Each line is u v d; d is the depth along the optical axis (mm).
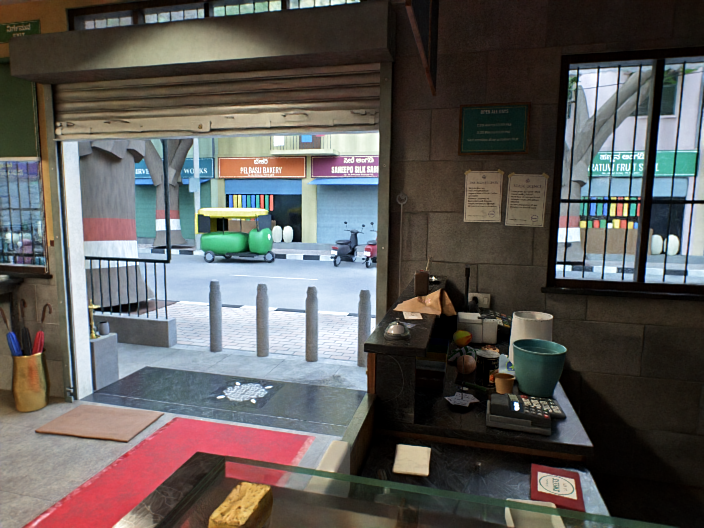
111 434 3038
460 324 2195
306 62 2700
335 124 2788
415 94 2705
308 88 2833
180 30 2713
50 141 3315
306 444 2968
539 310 2673
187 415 3365
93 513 2284
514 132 2583
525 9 2509
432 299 1884
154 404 3543
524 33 2524
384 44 2433
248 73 2911
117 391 3773
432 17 2090
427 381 1650
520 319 1758
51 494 2436
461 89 2638
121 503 2363
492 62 2581
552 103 2532
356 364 4507
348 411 3456
